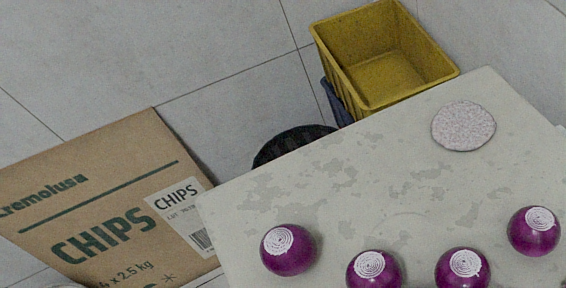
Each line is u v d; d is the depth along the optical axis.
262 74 1.176
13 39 0.814
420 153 0.670
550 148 0.675
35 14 0.805
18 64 0.848
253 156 1.377
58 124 0.976
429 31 1.114
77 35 0.869
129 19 0.900
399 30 1.225
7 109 0.895
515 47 0.834
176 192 1.247
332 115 1.433
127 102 1.028
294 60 1.198
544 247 0.544
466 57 1.018
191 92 1.101
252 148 1.350
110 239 1.229
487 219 0.612
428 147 0.676
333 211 0.619
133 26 0.914
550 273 0.572
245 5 1.012
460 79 0.750
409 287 0.563
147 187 1.189
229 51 1.075
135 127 1.068
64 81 0.918
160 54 0.988
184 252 1.402
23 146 0.968
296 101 1.309
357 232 0.602
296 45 1.166
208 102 1.149
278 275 0.544
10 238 1.075
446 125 0.684
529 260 0.581
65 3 0.818
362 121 0.703
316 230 0.604
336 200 0.628
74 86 0.936
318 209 0.621
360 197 0.630
